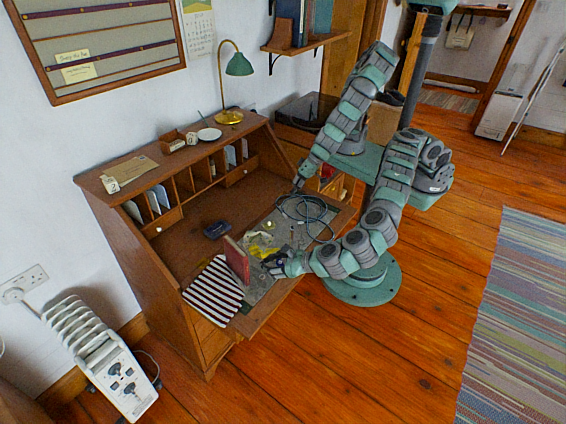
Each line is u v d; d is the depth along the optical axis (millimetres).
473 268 2104
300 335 1729
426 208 1322
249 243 1213
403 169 932
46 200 1052
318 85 2237
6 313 1091
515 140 3533
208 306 1000
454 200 2674
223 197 1448
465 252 2215
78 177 1075
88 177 1075
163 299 1215
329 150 1053
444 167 1230
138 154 1197
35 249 1086
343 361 1622
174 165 1139
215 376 1559
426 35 1174
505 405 1467
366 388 1523
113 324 1528
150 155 1192
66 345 1085
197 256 1170
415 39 3036
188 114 1395
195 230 1278
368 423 1411
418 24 2919
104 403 1463
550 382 1547
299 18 1488
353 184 2476
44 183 1026
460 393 1507
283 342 1697
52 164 1023
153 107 1240
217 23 1329
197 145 1256
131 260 1198
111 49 1018
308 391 1510
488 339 1715
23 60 860
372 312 1842
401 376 1567
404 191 873
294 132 1758
